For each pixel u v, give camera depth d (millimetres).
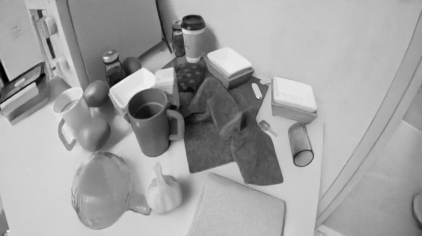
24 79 394
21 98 362
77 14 351
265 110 456
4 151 317
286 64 528
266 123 423
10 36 810
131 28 524
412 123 1617
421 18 243
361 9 337
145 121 292
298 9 430
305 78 515
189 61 588
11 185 265
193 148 368
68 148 311
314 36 442
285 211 289
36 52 1044
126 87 438
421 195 863
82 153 345
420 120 1671
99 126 326
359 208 1001
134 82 451
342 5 361
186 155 356
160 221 274
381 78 378
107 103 454
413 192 1013
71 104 361
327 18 399
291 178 331
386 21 310
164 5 647
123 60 537
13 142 340
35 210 247
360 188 1101
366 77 404
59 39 365
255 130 348
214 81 395
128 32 519
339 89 468
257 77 553
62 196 277
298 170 343
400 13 279
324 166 624
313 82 506
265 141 362
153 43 638
